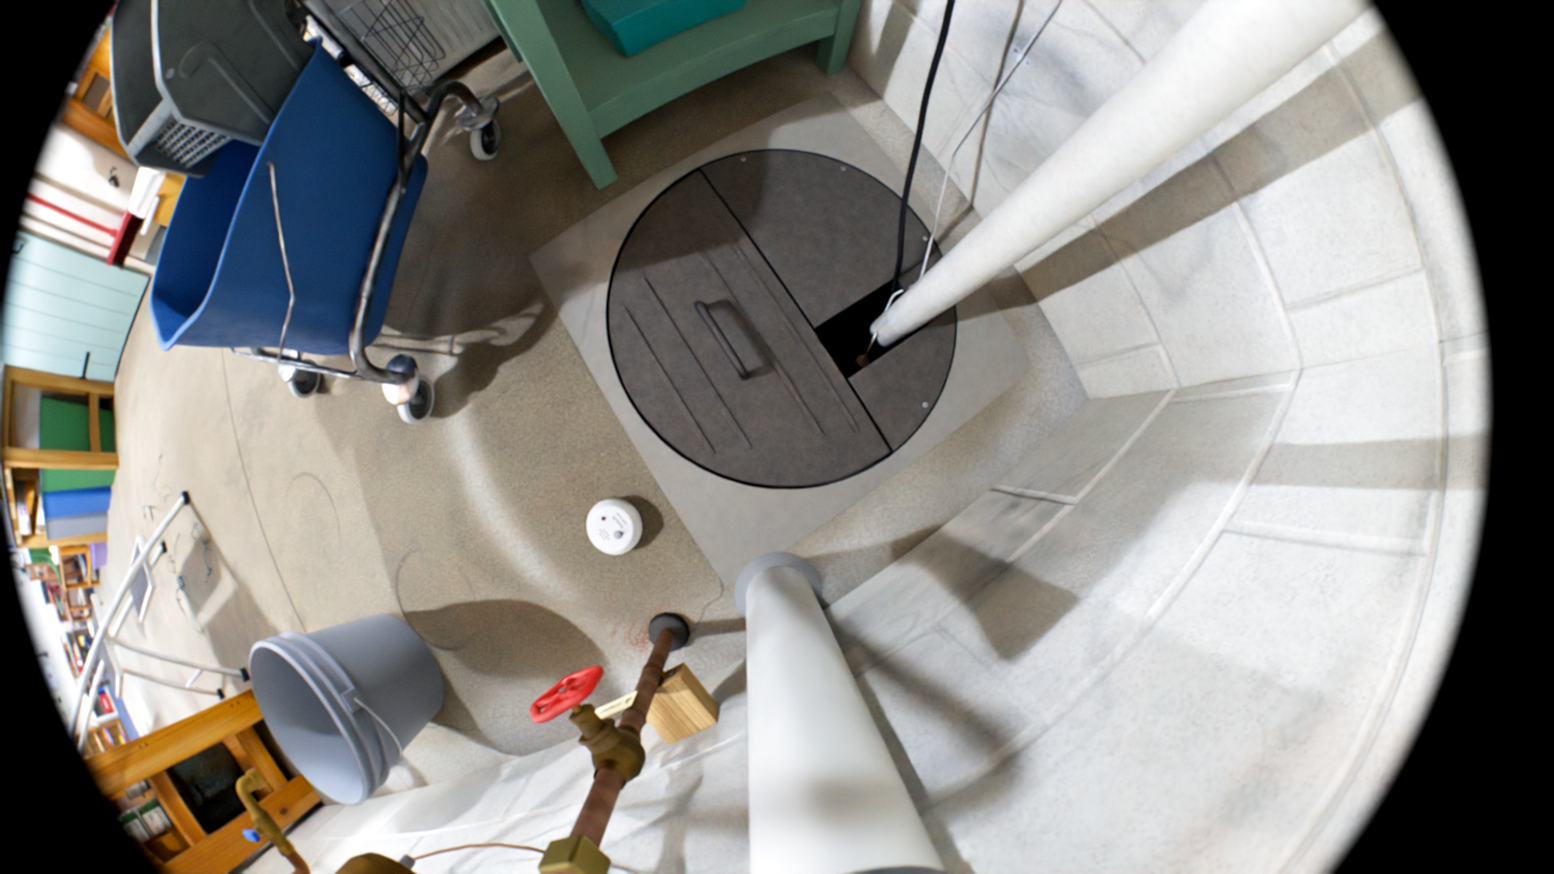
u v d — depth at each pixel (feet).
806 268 2.068
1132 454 1.286
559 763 1.651
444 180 2.108
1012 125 1.491
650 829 0.973
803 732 0.723
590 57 1.598
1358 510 0.287
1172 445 1.118
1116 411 1.652
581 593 1.965
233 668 1.859
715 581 1.972
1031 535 1.374
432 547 1.973
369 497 1.987
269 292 0.960
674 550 1.981
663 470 2.006
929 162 2.110
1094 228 1.433
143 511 1.802
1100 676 0.673
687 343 2.048
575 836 0.622
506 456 2.006
